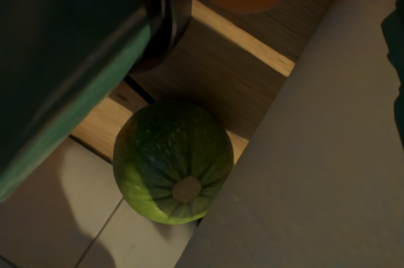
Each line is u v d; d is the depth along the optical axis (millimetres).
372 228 219
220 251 231
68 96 349
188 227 646
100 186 641
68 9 337
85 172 643
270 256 219
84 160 649
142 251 623
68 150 649
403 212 223
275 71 419
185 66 465
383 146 238
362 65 267
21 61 322
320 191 231
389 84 256
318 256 215
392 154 236
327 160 239
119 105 558
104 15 354
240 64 431
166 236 636
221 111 485
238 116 479
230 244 230
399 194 227
